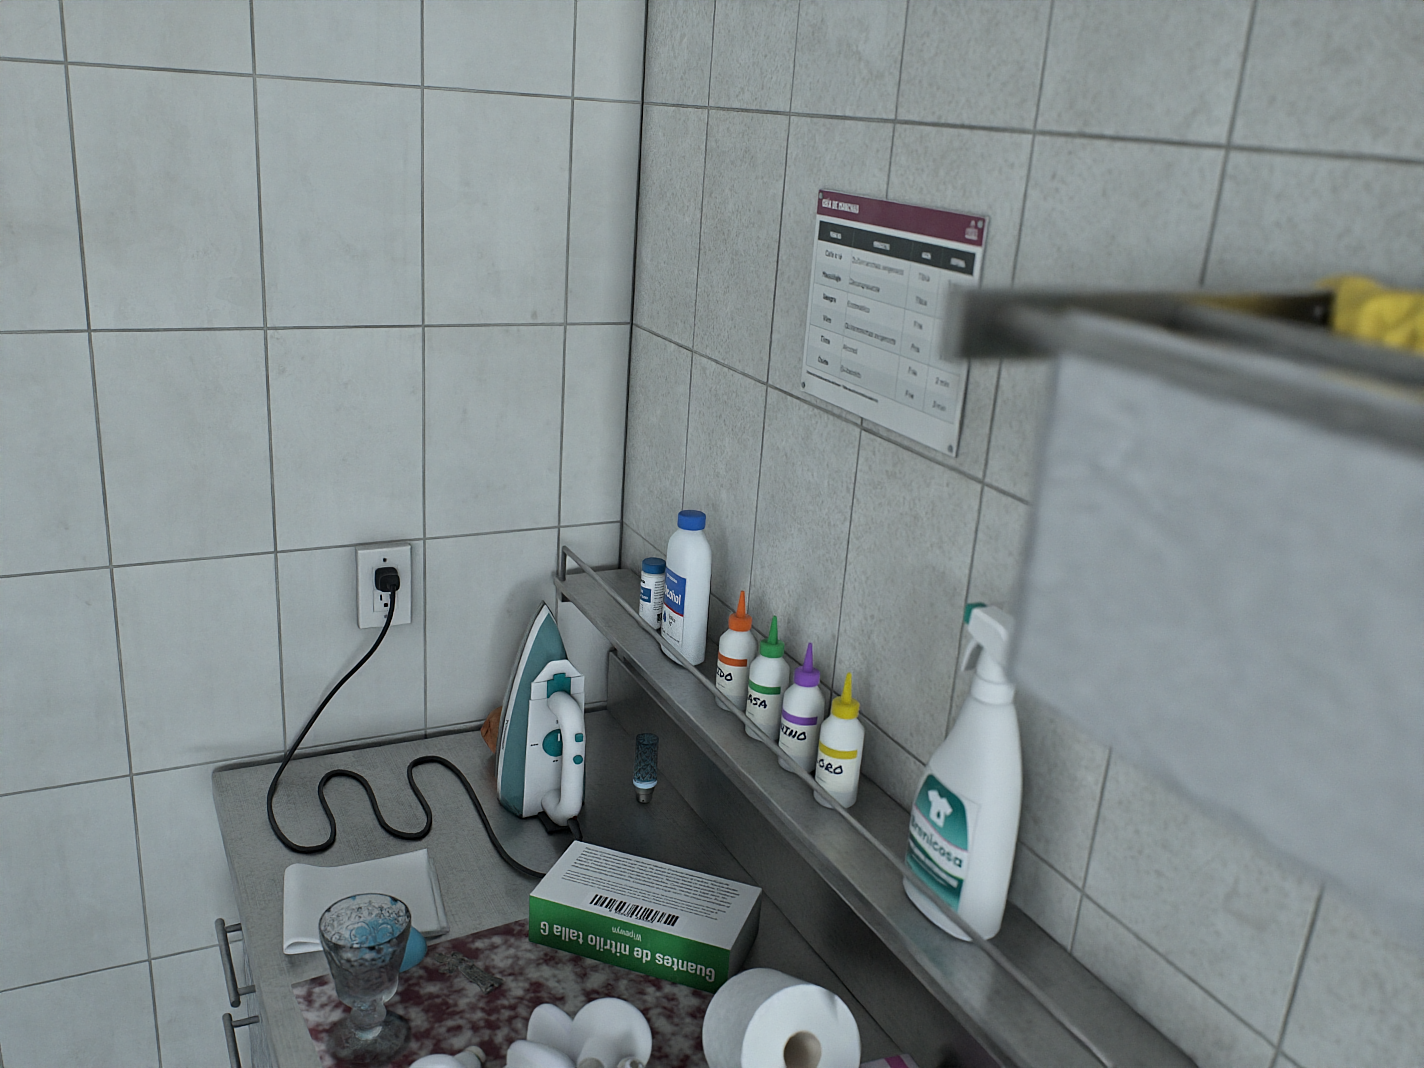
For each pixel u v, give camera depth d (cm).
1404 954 77.6
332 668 173.9
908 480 120.8
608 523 186.4
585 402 178.3
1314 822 37.7
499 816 162.9
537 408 175.3
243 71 144.8
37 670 156.0
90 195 141.9
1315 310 57.5
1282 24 79.6
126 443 152.2
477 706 186.4
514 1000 129.8
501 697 187.7
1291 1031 85.8
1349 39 75.6
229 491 159.7
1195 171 86.9
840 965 136.2
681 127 157.9
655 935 133.0
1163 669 42.7
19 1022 169.7
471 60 156.0
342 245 156.2
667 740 173.5
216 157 146.5
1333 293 56.8
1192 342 40.9
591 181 168.1
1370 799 36.0
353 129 152.4
